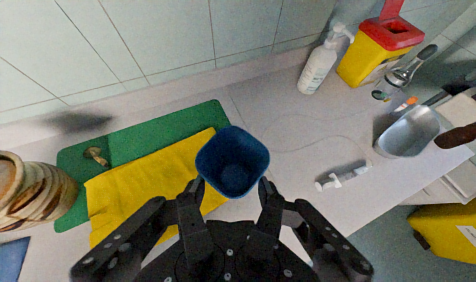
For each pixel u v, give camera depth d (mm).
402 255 1114
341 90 572
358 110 533
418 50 1036
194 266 67
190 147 432
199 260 66
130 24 324
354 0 504
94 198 368
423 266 1090
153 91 457
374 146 458
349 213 384
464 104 595
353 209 388
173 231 343
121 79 406
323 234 92
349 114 523
